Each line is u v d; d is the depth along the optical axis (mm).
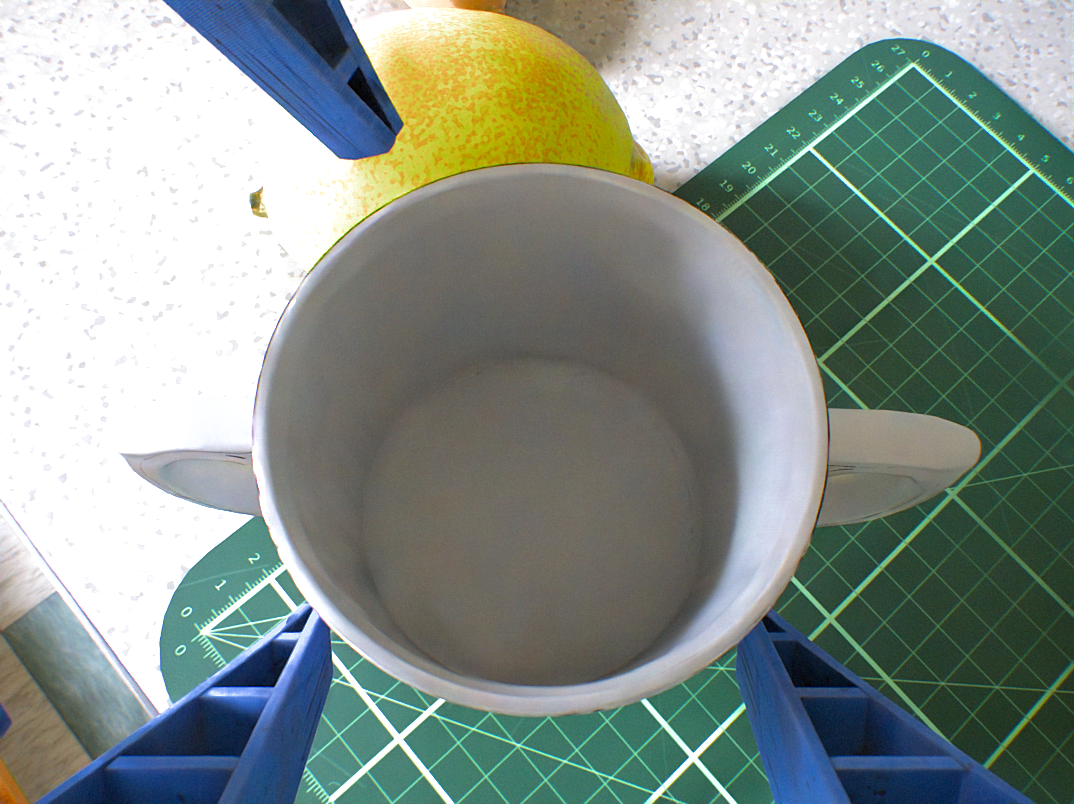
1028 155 295
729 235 139
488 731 227
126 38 287
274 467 128
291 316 133
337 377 156
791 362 135
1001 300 277
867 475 167
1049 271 282
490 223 151
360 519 189
